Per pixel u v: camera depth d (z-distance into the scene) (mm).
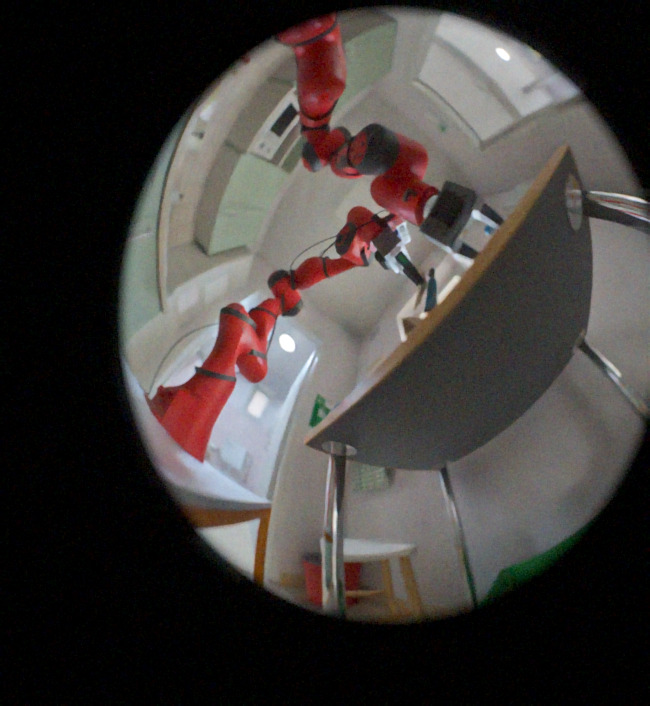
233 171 404
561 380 300
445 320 157
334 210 1633
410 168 243
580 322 214
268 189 864
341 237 428
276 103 265
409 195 254
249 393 1946
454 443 333
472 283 140
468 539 182
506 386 239
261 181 719
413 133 1286
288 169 918
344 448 273
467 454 436
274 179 844
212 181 357
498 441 389
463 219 222
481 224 1308
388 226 414
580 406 193
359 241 472
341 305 2226
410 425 245
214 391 164
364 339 2309
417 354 173
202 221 452
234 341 259
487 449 403
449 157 1447
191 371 569
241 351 286
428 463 401
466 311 155
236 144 311
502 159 858
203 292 592
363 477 661
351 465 904
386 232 383
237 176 464
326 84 91
